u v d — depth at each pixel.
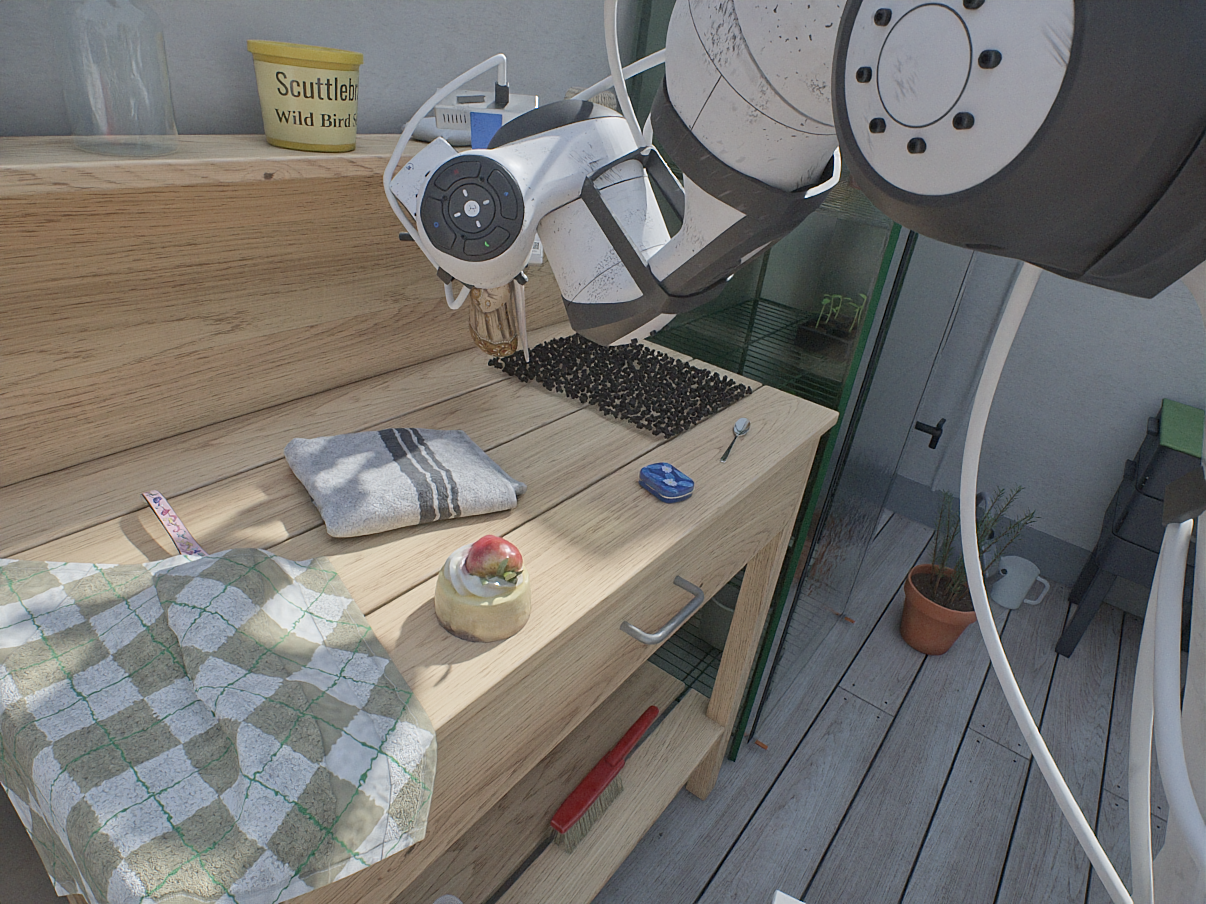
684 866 1.318
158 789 0.421
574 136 0.508
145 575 0.571
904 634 1.945
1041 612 2.146
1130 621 2.163
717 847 1.359
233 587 0.528
